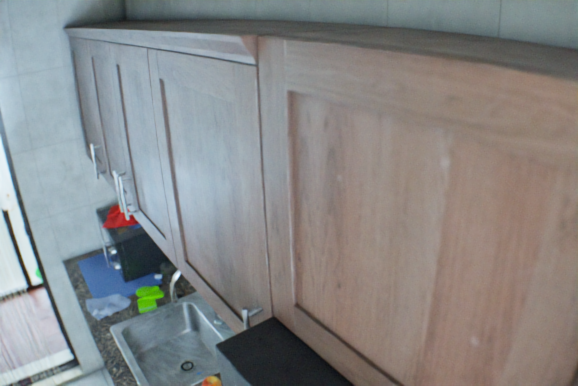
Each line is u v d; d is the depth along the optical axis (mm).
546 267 364
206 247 1032
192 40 752
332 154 565
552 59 415
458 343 472
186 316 2033
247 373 684
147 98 1094
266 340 760
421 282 496
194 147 930
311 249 663
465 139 403
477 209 411
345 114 526
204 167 912
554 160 329
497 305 417
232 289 970
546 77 317
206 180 921
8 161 2027
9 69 1841
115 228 2135
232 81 709
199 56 786
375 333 591
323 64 522
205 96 823
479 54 415
